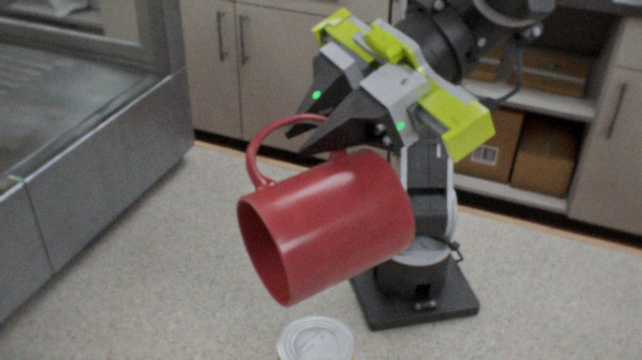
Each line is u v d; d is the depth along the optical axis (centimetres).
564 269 84.7
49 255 76.5
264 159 105.6
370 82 42.2
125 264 83.8
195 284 81.0
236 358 71.4
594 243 89.3
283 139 255.1
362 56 46.2
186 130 100.1
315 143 42.8
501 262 85.6
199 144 109.1
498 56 232.1
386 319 74.7
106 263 83.9
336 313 77.4
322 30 51.0
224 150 107.6
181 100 96.6
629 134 199.4
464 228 91.5
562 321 76.9
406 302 77.0
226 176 101.2
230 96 253.7
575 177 219.0
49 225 75.2
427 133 69.7
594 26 240.7
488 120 38.2
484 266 84.9
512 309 78.5
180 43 92.6
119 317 76.0
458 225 92.1
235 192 97.7
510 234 90.6
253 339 73.8
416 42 42.4
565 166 222.7
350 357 59.3
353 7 212.8
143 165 91.1
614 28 204.4
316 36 50.7
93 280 81.1
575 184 218.4
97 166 81.3
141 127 88.4
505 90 218.0
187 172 102.0
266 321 76.1
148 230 89.7
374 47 43.3
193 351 72.1
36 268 74.8
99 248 86.3
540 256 86.8
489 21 42.9
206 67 250.4
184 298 78.9
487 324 76.3
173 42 90.9
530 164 227.7
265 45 234.3
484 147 232.3
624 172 206.9
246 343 73.2
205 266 83.8
